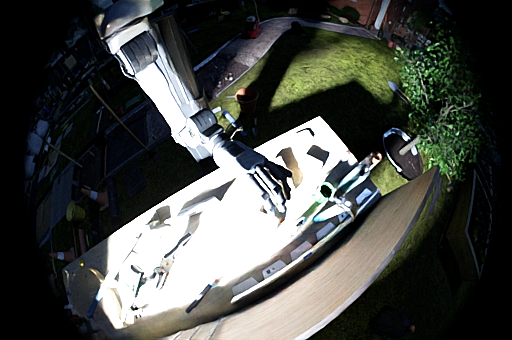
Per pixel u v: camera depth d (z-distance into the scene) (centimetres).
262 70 265.6
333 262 51.5
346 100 237.7
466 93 69.1
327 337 102.9
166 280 60.5
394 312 92.7
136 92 255.2
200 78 277.6
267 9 516.2
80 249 121.0
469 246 91.2
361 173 62.6
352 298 25.8
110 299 45.2
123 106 238.5
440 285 105.9
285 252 69.6
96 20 15.6
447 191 168.5
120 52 25.5
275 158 84.9
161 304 54.5
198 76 281.2
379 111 233.5
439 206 158.0
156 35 38.1
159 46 42.5
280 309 39.8
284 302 43.5
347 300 25.7
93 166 200.4
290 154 91.3
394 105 247.0
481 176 145.6
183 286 60.3
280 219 76.1
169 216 74.9
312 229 74.1
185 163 183.2
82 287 42.6
